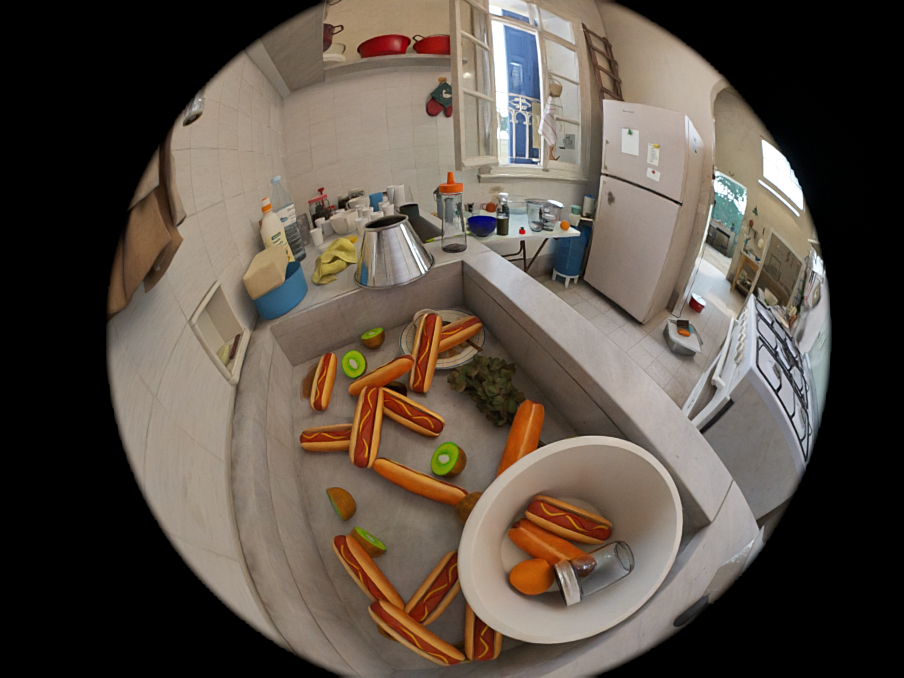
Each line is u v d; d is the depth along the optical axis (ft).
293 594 0.273
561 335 1.207
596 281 6.432
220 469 0.502
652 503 0.602
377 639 0.309
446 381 1.547
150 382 0.211
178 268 0.460
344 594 0.515
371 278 1.565
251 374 1.013
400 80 2.519
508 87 4.320
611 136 3.685
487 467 1.128
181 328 0.495
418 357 1.461
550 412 1.348
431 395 1.471
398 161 3.778
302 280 1.541
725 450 1.133
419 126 3.435
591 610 0.321
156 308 0.294
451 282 1.943
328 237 2.689
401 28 1.406
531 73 4.034
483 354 1.708
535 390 1.470
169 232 0.207
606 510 0.817
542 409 1.187
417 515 0.933
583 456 0.807
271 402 1.078
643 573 0.362
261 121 1.150
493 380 1.369
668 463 0.637
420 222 2.152
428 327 1.477
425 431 1.200
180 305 0.494
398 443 1.231
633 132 3.090
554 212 3.888
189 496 0.206
